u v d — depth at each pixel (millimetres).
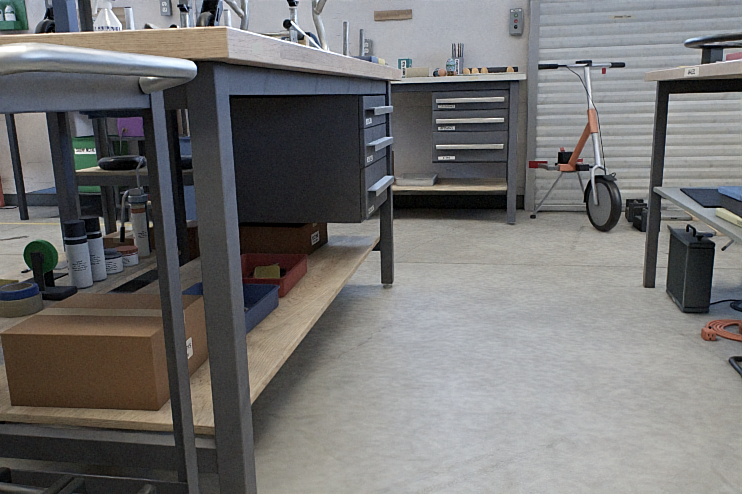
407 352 2107
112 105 822
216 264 1062
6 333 1258
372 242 2645
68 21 1230
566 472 1424
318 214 2309
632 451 1501
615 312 2436
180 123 4784
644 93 4286
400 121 4657
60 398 1274
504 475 1418
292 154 2277
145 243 2465
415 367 1989
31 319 1333
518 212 4507
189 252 2804
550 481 1393
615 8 4213
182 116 4635
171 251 971
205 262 1065
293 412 1725
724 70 1708
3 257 3569
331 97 2209
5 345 1263
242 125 2286
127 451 1183
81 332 1250
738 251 3288
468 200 4694
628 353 2056
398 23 4512
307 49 1335
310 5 4590
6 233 4231
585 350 2087
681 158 4319
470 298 2645
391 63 4580
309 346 2179
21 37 992
